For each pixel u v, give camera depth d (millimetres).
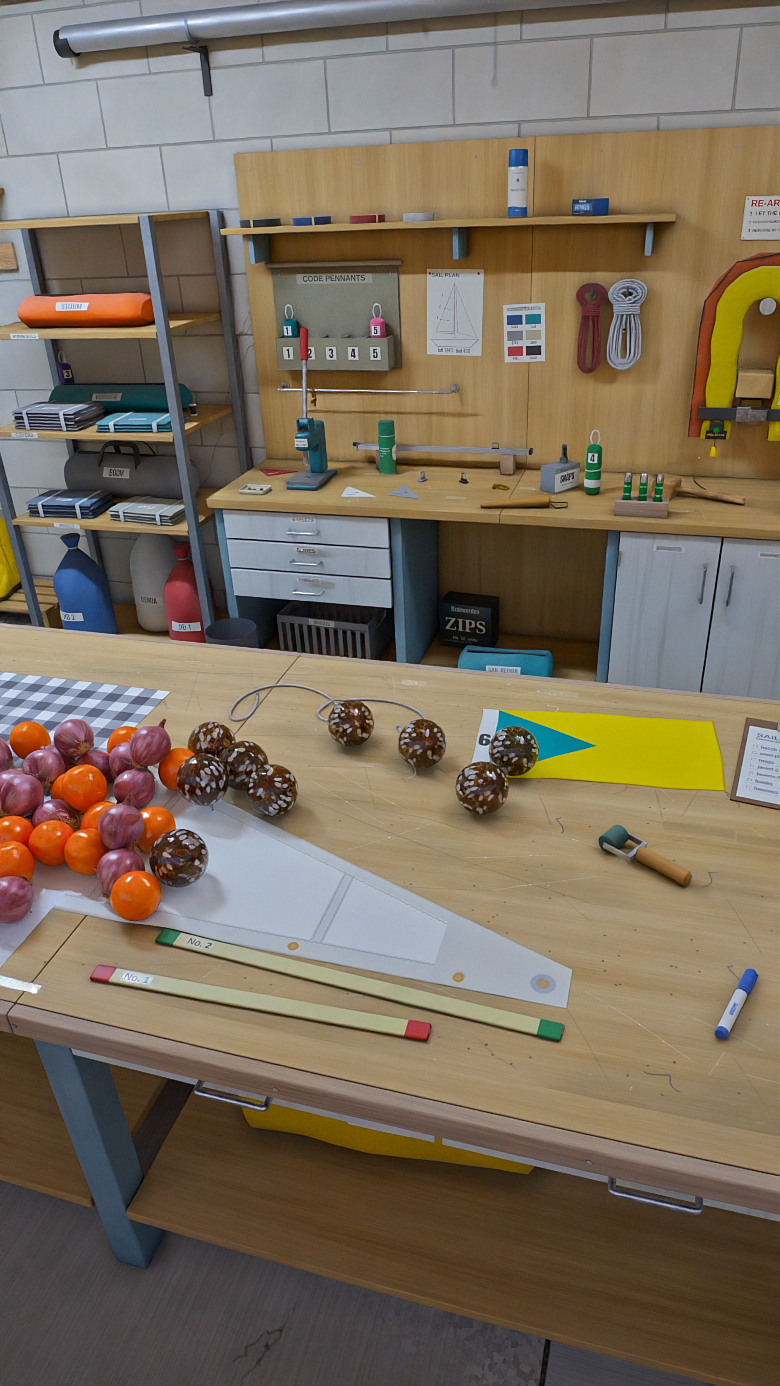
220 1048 1237
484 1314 1454
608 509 3010
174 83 3158
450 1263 1527
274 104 3104
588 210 2879
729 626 2990
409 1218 1598
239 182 3244
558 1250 1539
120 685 2177
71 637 2429
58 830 1556
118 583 4315
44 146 3392
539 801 1706
